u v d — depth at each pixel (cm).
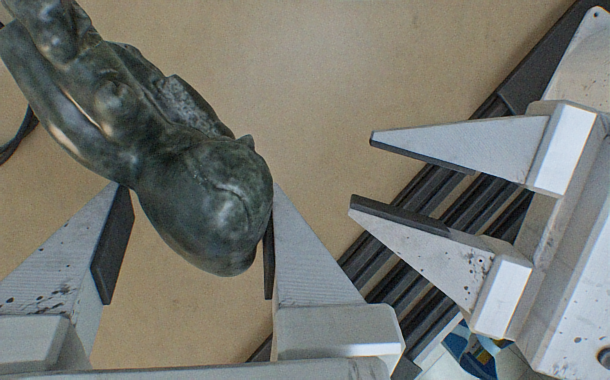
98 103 8.0
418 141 12.0
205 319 44.2
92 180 38.1
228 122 39.5
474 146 11.8
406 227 12.5
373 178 44.4
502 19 43.0
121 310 41.9
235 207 8.8
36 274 8.9
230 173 8.8
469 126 11.7
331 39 39.7
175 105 12.7
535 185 11.5
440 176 42.7
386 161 44.2
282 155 41.5
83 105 8.7
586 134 11.1
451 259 12.5
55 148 36.7
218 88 38.5
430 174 43.1
